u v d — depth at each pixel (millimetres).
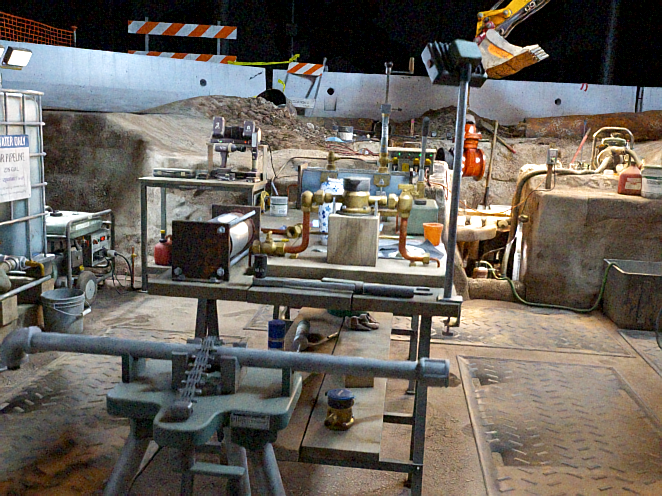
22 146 3667
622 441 2844
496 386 3388
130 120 5910
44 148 5763
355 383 2437
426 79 10789
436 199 5040
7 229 3679
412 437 2328
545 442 2805
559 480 2502
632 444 2821
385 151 3430
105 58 8816
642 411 3165
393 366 921
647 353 4007
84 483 2341
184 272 1858
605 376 3604
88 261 4668
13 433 2673
